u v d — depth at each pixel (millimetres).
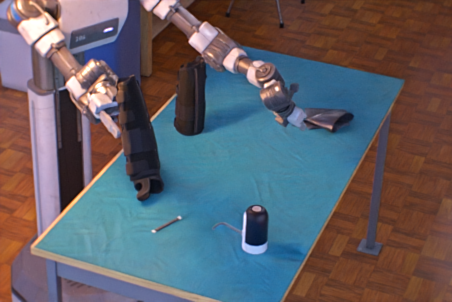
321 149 3647
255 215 3075
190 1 6073
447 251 4467
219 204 3344
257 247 3121
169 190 3401
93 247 3131
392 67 5902
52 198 3811
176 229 3223
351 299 4178
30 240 4007
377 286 4252
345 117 3820
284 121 3388
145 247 3141
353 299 4178
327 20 6402
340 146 3669
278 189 3428
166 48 6003
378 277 4302
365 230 4577
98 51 5145
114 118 2953
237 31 6225
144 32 5570
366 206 4732
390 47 6118
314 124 3759
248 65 3388
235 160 3568
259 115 3832
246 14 6434
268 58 4222
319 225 3267
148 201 3345
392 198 4794
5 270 4253
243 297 2961
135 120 2757
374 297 4193
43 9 3221
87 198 3346
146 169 2752
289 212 3320
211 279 3024
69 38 3325
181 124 3663
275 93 3279
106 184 3418
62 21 3276
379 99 3966
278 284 3015
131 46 5295
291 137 3709
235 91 3979
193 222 3257
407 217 4670
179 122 3667
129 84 2764
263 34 6203
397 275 4317
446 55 6057
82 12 3311
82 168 3842
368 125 3798
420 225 4622
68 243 3143
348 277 4296
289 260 3112
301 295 4189
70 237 3168
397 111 5478
